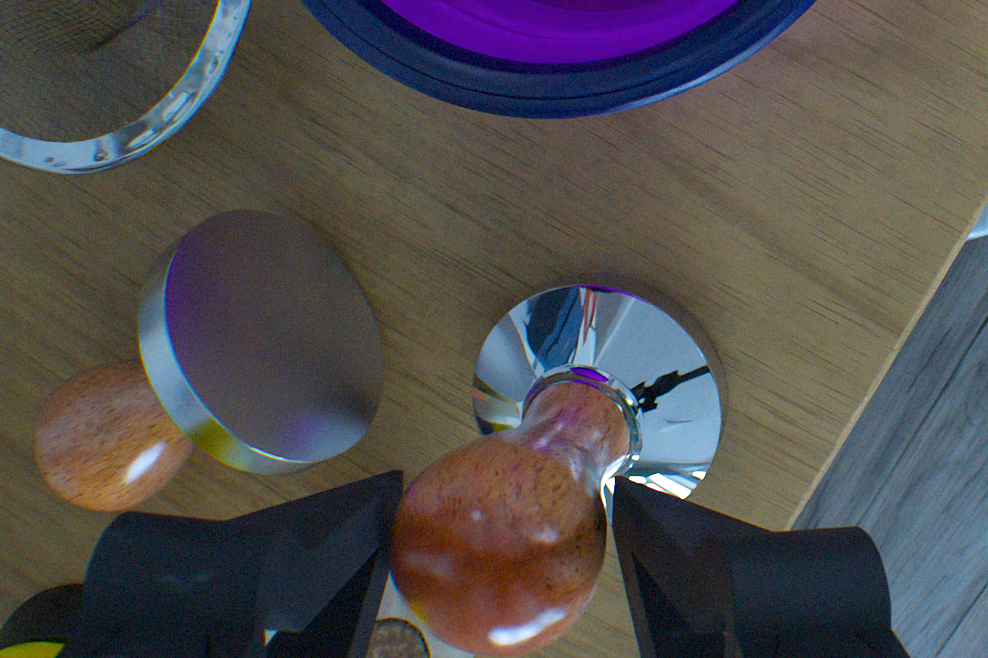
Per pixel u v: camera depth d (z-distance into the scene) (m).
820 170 0.229
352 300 0.232
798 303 0.234
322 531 0.130
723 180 0.231
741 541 0.123
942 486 1.088
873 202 0.230
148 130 0.207
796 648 0.114
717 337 0.236
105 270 0.241
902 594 1.109
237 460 0.190
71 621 0.243
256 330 0.202
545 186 0.232
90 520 0.252
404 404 0.242
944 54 0.225
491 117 0.230
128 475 0.214
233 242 0.206
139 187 0.237
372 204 0.235
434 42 0.184
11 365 0.246
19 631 0.245
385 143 0.232
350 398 0.217
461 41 0.194
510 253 0.235
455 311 0.238
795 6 0.177
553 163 0.232
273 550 0.107
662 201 0.232
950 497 1.089
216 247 0.201
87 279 0.241
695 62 0.179
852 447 1.085
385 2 0.191
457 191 0.233
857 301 0.234
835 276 0.233
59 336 0.244
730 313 0.235
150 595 0.098
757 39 0.178
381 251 0.236
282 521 0.132
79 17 0.224
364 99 0.231
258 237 0.213
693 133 0.229
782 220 0.231
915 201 0.230
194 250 0.196
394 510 0.168
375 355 0.230
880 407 1.077
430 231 0.235
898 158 0.228
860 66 0.226
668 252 0.234
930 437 1.080
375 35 0.180
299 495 0.247
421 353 0.240
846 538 0.127
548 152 0.231
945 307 1.058
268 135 0.233
